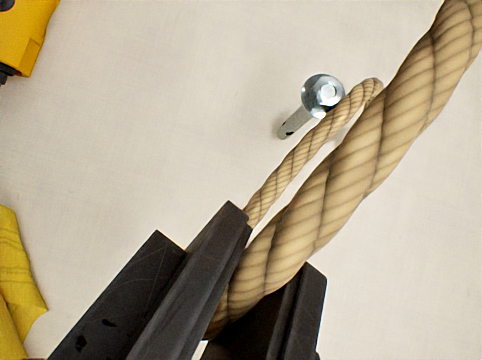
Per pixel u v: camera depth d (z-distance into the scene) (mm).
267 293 66
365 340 250
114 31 247
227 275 58
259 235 61
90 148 238
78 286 230
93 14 246
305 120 203
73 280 230
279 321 58
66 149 236
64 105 239
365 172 54
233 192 248
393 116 53
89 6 247
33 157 233
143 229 238
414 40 276
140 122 244
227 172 248
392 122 53
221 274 57
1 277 217
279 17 263
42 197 232
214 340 79
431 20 280
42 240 229
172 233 240
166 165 244
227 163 249
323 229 56
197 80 251
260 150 253
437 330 257
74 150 237
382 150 54
